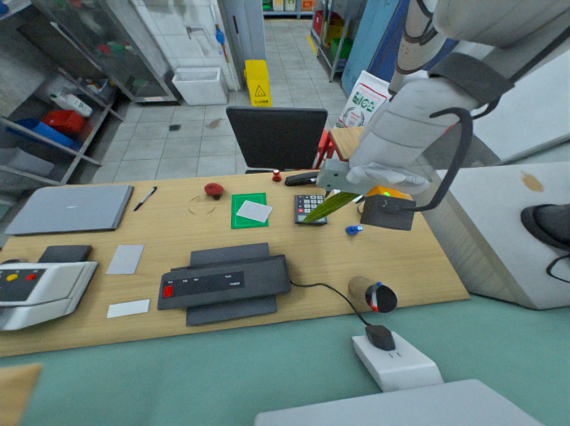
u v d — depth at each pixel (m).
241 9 1.512
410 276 0.460
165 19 1.464
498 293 0.411
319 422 0.110
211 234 0.505
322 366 0.248
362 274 0.460
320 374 0.233
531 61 0.093
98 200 0.527
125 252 0.472
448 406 0.112
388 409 0.114
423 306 0.422
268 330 0.373
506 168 0.533
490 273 0.422
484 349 0.251
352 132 0.815
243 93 2.132
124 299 0.419
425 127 0.139
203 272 0.382
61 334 0.383
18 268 0.362
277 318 0.407
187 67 1.851
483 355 0.239
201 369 0.266
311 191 0.587
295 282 0.446
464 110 0.105
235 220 0.525
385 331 0.255
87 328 0.390
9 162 1.042
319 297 0.431
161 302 0.352
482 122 1.185
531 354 0.233
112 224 0.491
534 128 0.958
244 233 0.508
